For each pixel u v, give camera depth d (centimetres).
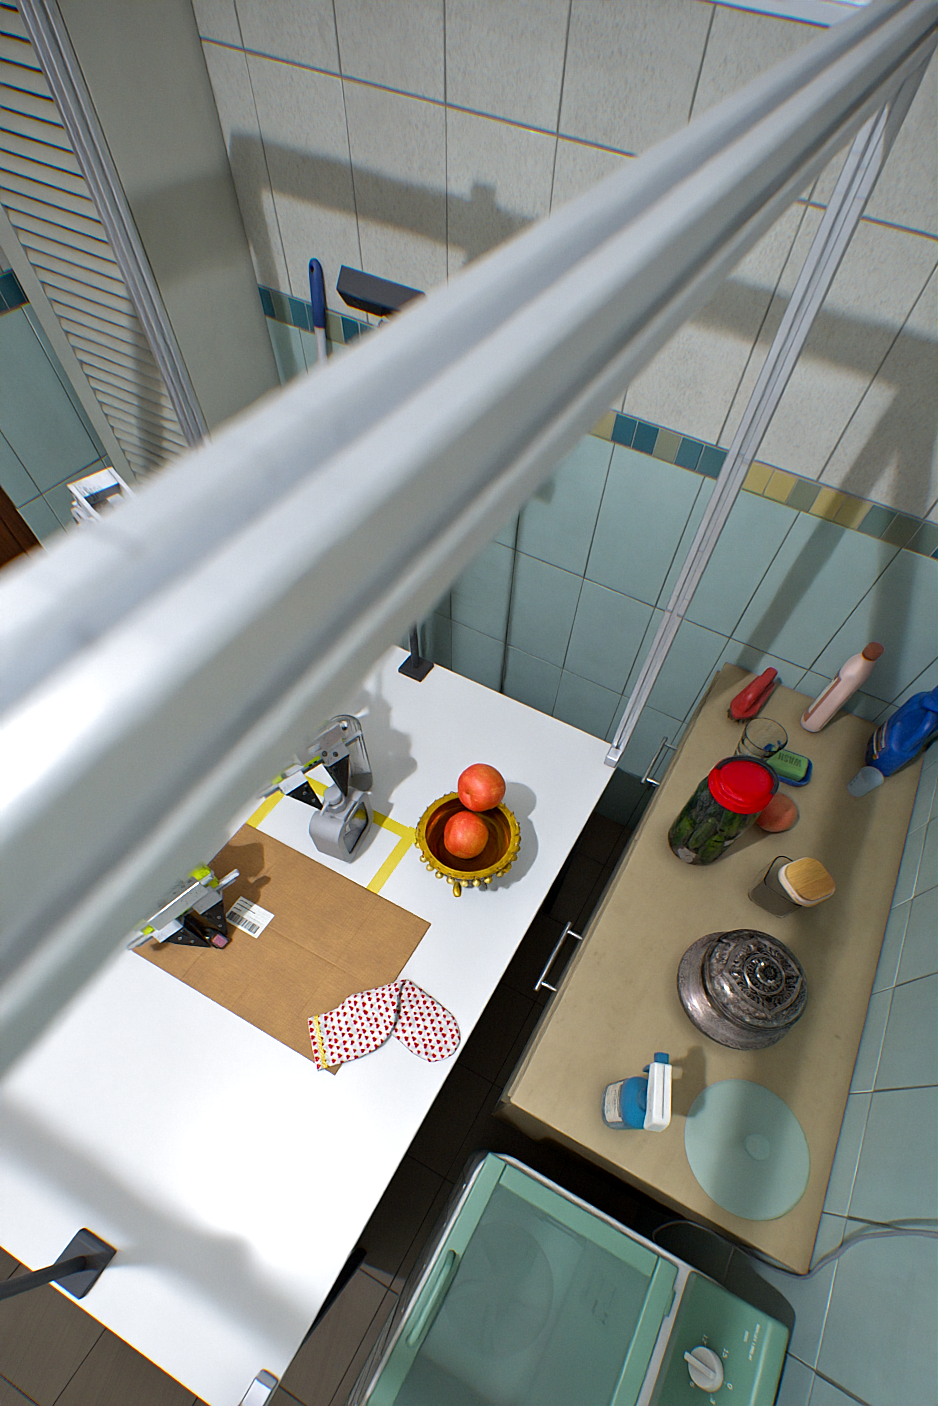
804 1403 71.8
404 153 93.1
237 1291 73.0
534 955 190.3
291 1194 78.2
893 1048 89.2
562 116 81.6
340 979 91.6
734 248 18.5
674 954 102.7
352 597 9.7
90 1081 82.9
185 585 6.9
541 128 83.5
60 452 139.7
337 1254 75.5
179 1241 75.0
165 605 6.8
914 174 71.2
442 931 96.8
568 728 118.6
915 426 89.4
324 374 9.4
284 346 129.6
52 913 6.9
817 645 124.6
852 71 22.2
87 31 82.4
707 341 93.4
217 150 103.4
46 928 6.8
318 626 9.3
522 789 111.0
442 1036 88.2
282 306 122.6
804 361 89.6
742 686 133.9
